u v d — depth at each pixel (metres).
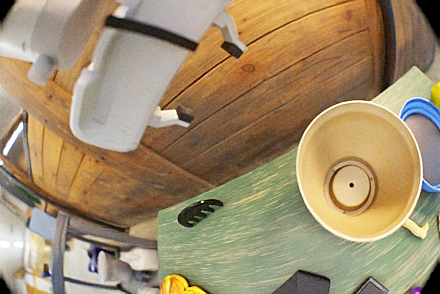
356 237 0.081
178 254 0.302
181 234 0.328
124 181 0.761
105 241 1.731
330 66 0.399
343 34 0.294
